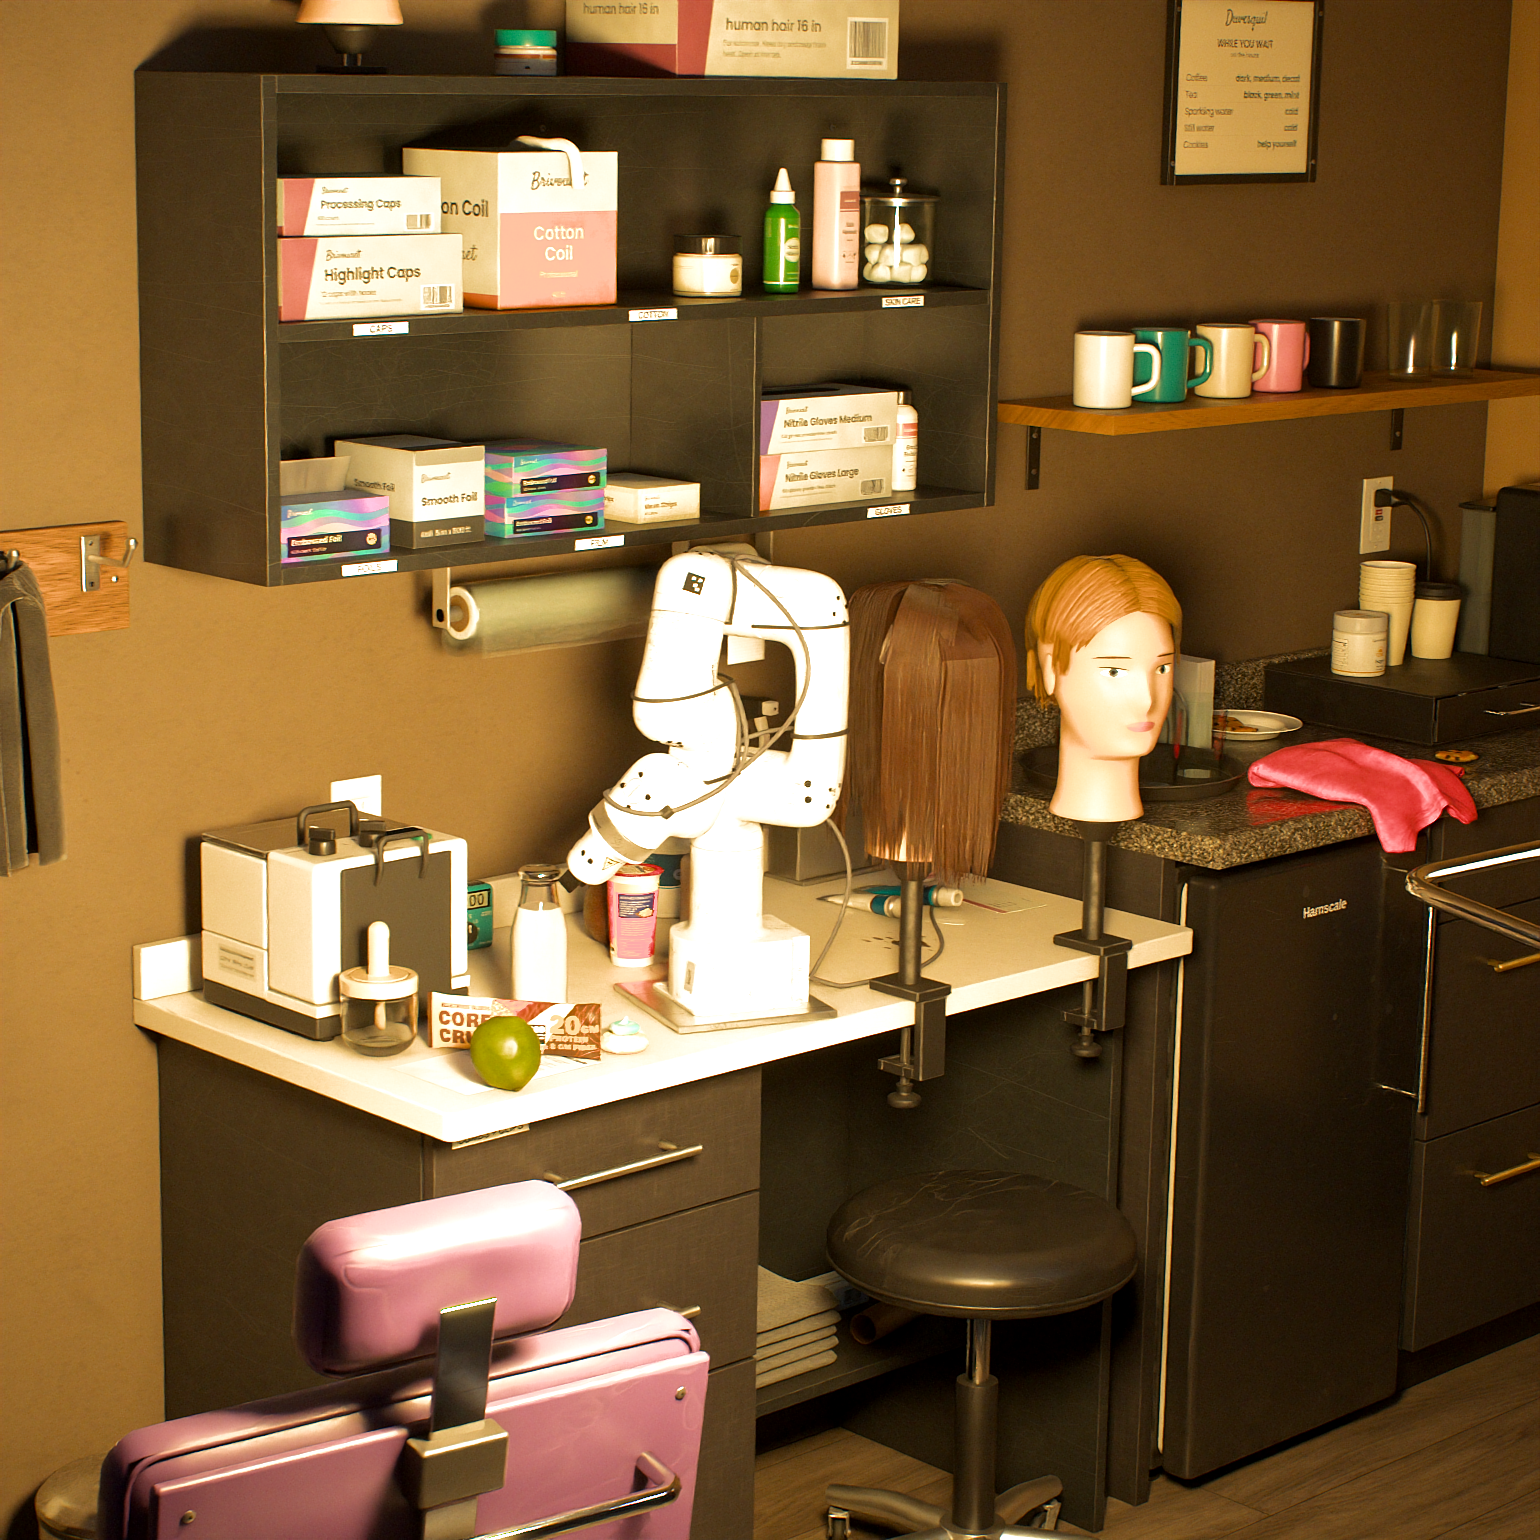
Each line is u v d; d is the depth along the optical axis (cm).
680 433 407.9
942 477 431.8
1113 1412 444.8
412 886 365.7
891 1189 408.8
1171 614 392.7
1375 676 490.1
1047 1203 404.5
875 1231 394.5
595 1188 363.2
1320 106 496.8
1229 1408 445.5
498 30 378.8
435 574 384.7
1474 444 536.6
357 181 358.5
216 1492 226.4
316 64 375.4
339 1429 233.9
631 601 400.5
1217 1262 438.6
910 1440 458.3
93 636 367.5
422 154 379.9
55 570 360.6
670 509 396.3
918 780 370.8
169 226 358.5
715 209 418.0
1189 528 491.7
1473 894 463.5
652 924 394.5
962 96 412.7
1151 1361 441.5
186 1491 225.0
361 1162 356.0
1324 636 517.9
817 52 397.0
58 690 365.5
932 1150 448.1
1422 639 505.1
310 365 380.3
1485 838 463.3
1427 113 514.6
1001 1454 446.1
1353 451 515.4
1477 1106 472.5
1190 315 484.2
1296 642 513.3
